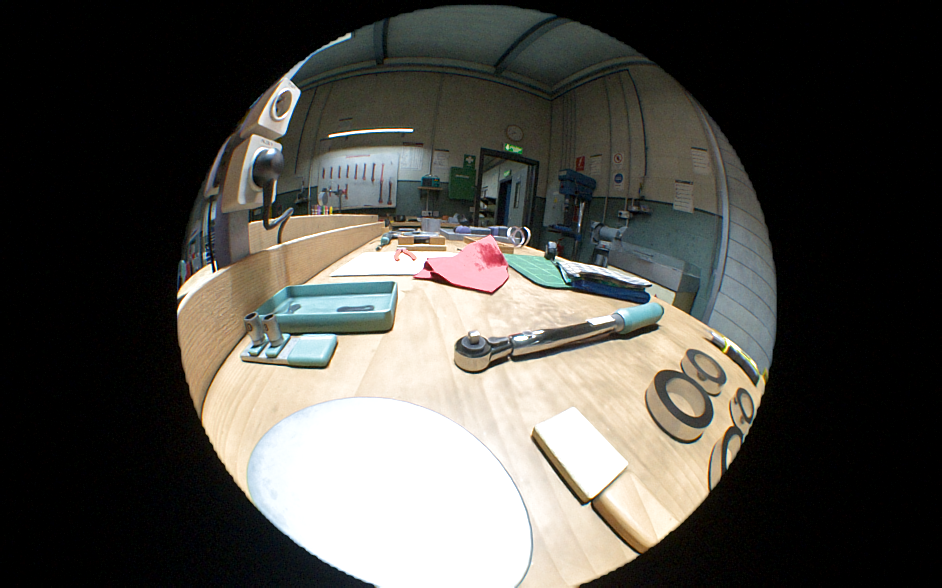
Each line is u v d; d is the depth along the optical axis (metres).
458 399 0.106
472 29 0.815
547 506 0.052
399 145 2.191
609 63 0.859
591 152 1.973
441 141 2.327
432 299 0.234
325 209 0.502
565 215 2.536
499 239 0.907
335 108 1.563
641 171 1.397
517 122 2.433
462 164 2.556
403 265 0.364
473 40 1.113
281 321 0.126
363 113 1.783
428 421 0.053
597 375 0.129
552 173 2.822
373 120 1.893
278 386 0.083
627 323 0.173
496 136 2.478
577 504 0.050
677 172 0.997
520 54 1.391
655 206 1.366
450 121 2.215
